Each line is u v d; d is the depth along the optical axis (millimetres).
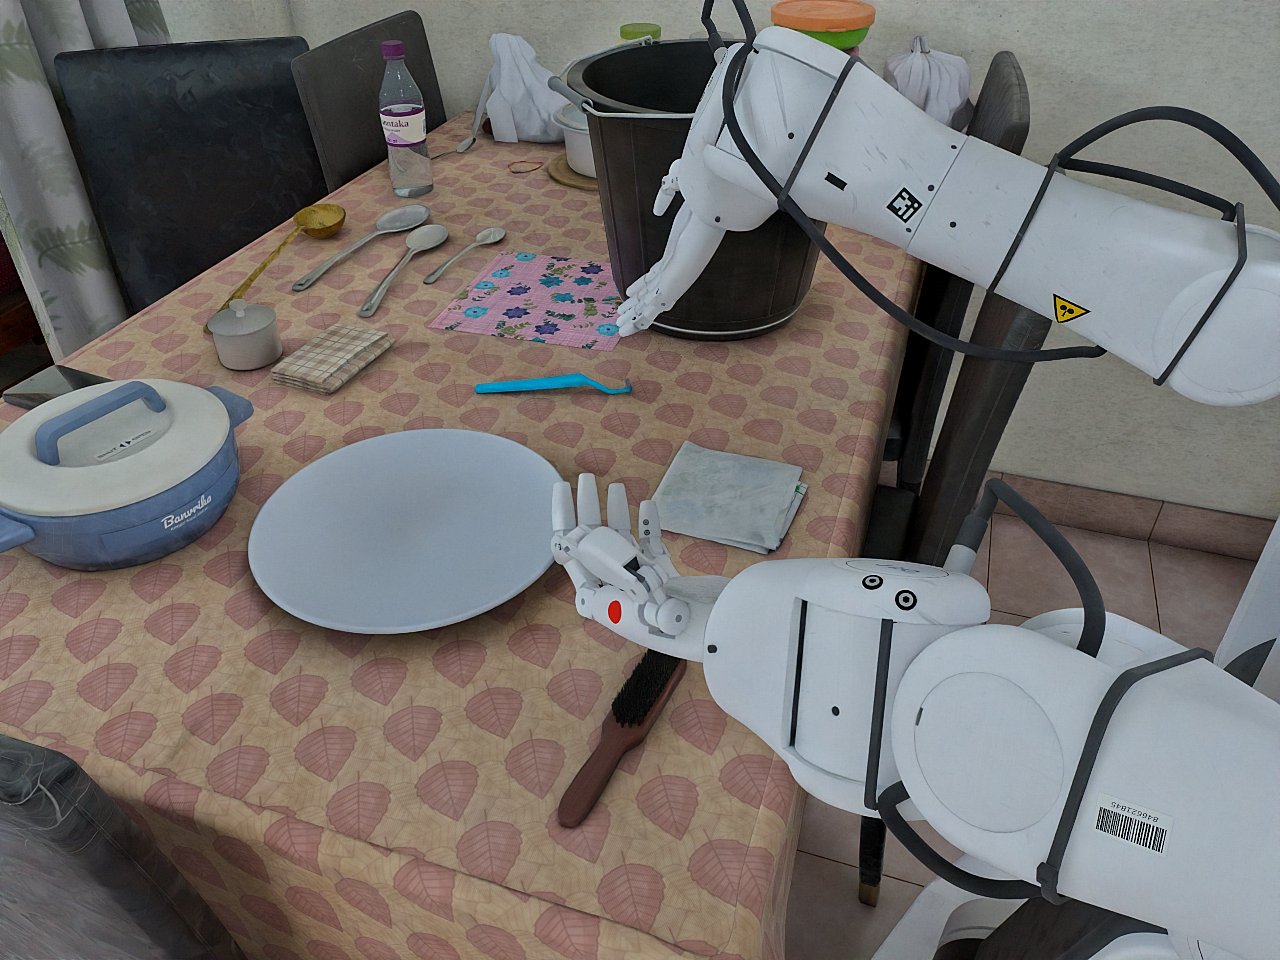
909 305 1208
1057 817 312
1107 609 1810
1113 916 554
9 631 749
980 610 385
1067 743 310
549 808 618
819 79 597
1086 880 309
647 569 475
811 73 596
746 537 820
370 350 1076
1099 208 569
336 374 1033
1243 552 1914
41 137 1633
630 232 1051
